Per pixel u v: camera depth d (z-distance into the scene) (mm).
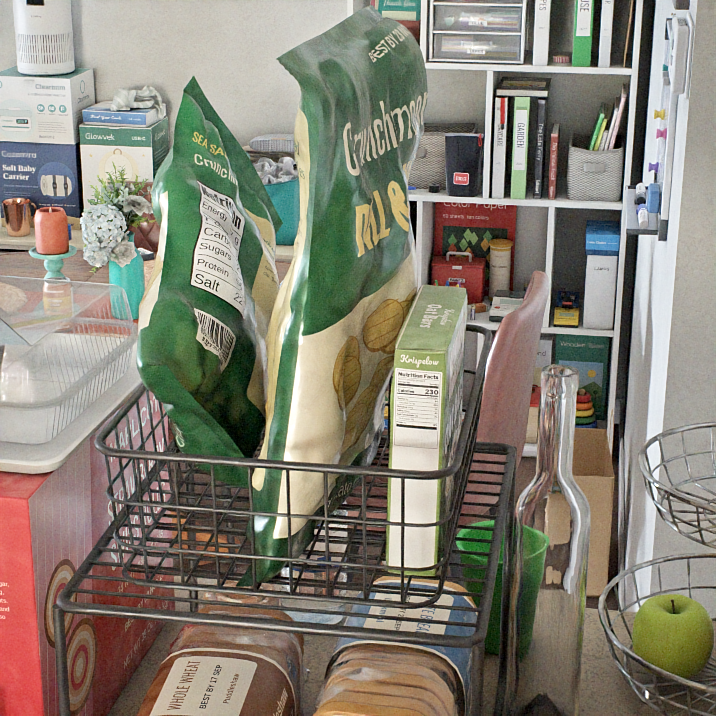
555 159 4250
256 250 1169
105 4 4654
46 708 1145
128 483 1294
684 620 1294
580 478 3642
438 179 4387
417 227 4365
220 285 1087
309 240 945
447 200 4323
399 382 982
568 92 4511
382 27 1052
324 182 928
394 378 982
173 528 1106
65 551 1161
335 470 955
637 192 2842
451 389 1020
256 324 1136
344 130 935
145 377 1014
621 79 4473
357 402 1047
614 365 4404
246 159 1230
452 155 4291
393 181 1026
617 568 3893
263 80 4651
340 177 942
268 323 1168
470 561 1346
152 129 4555
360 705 1107
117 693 1306
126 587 1308
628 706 1303
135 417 1301
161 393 1029
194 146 1148
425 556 1021
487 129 4237
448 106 4584
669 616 1298
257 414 1115
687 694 1211
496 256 4568
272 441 998
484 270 4603
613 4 4406
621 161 4231
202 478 4406
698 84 2160
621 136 4392
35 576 1104
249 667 1140
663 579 2426
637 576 2950
